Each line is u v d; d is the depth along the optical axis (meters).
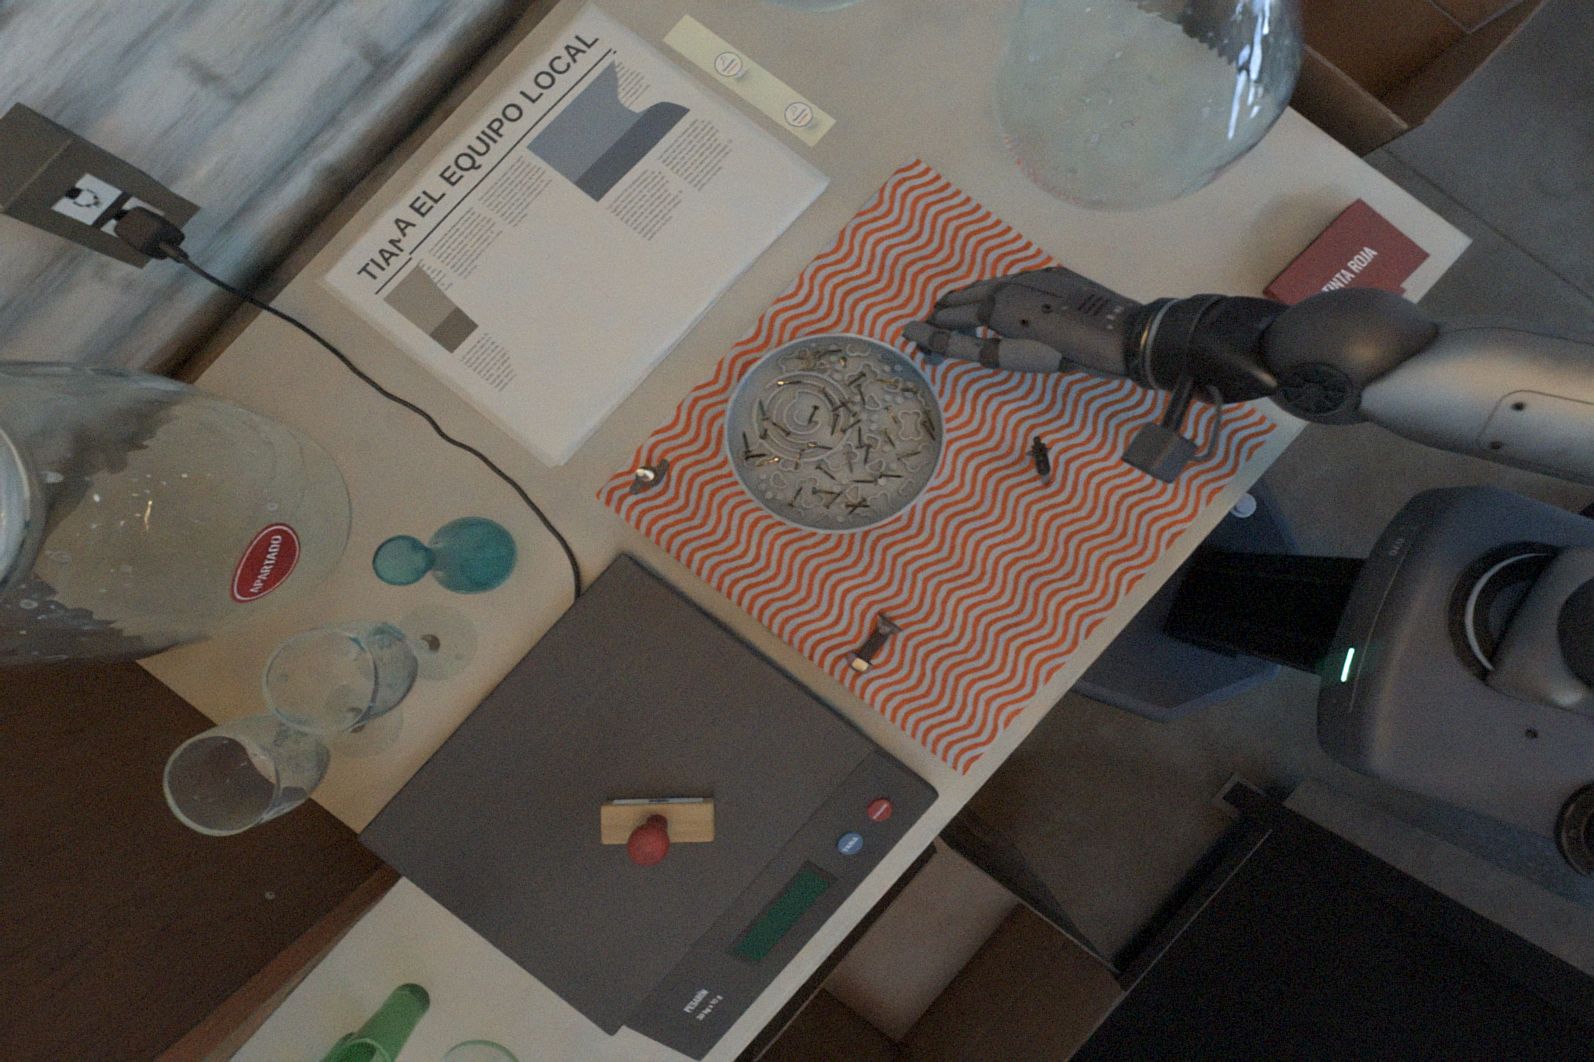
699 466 0.746
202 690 0.739
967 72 0.762
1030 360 0.507
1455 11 0.826
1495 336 0.359
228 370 0.750
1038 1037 1.176
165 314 0.749
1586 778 0.650
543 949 0.666
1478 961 1.037
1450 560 0.656
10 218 0.578
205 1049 0.480
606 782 0.671
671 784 0.671
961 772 0.736
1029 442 0.747
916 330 0.543
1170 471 0.406
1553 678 0.601
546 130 0.745
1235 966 1.324
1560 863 1.642
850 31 0.763
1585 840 0.639
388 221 0.744
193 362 0.825
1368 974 1.138
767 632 0.742
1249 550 1.410
